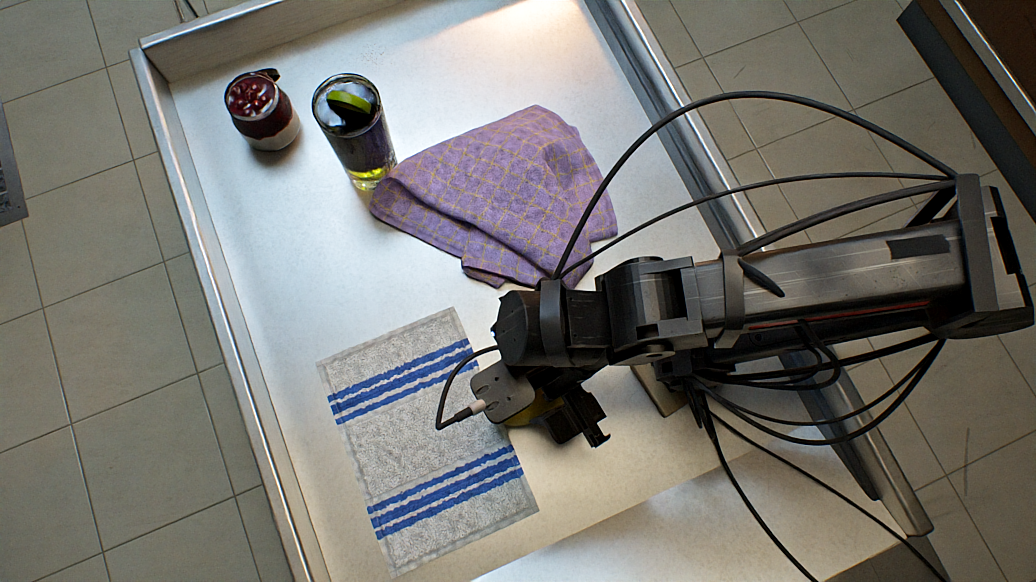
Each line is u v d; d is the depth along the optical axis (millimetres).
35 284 1676
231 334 763
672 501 773
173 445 1571
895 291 467
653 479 784
